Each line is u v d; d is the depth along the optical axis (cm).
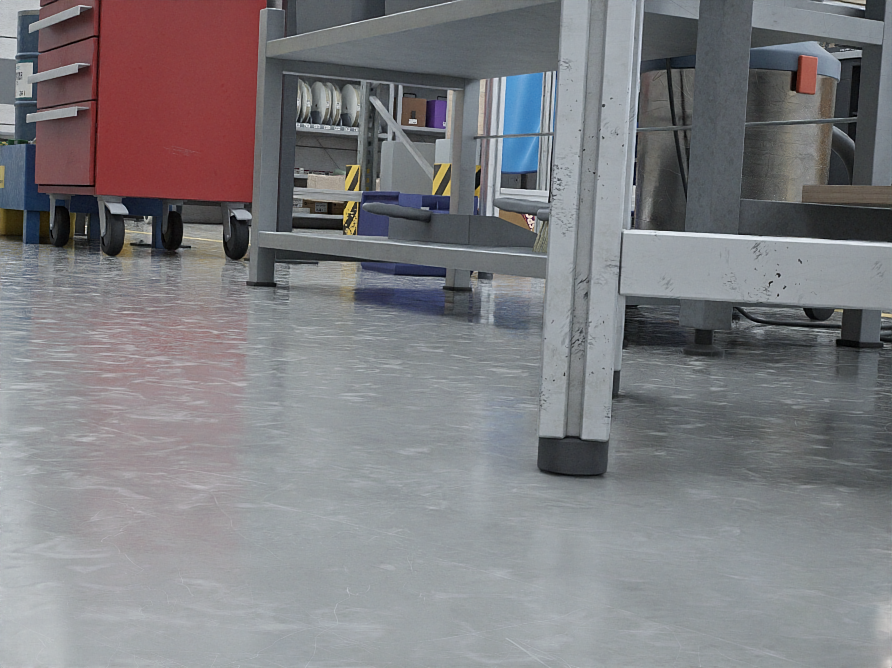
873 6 187.3
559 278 80.3
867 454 95.6
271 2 390.7
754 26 175.7
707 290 79.4
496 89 343.2
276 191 264.0
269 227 264.0
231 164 386.5
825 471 87.8
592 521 69.4
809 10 179.7
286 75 381.4
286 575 56.2
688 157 236.8
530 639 49.3
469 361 144.4
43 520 63.7
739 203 164.3
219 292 238.8
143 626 48.5
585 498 75.2
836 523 72.0
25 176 432.3
